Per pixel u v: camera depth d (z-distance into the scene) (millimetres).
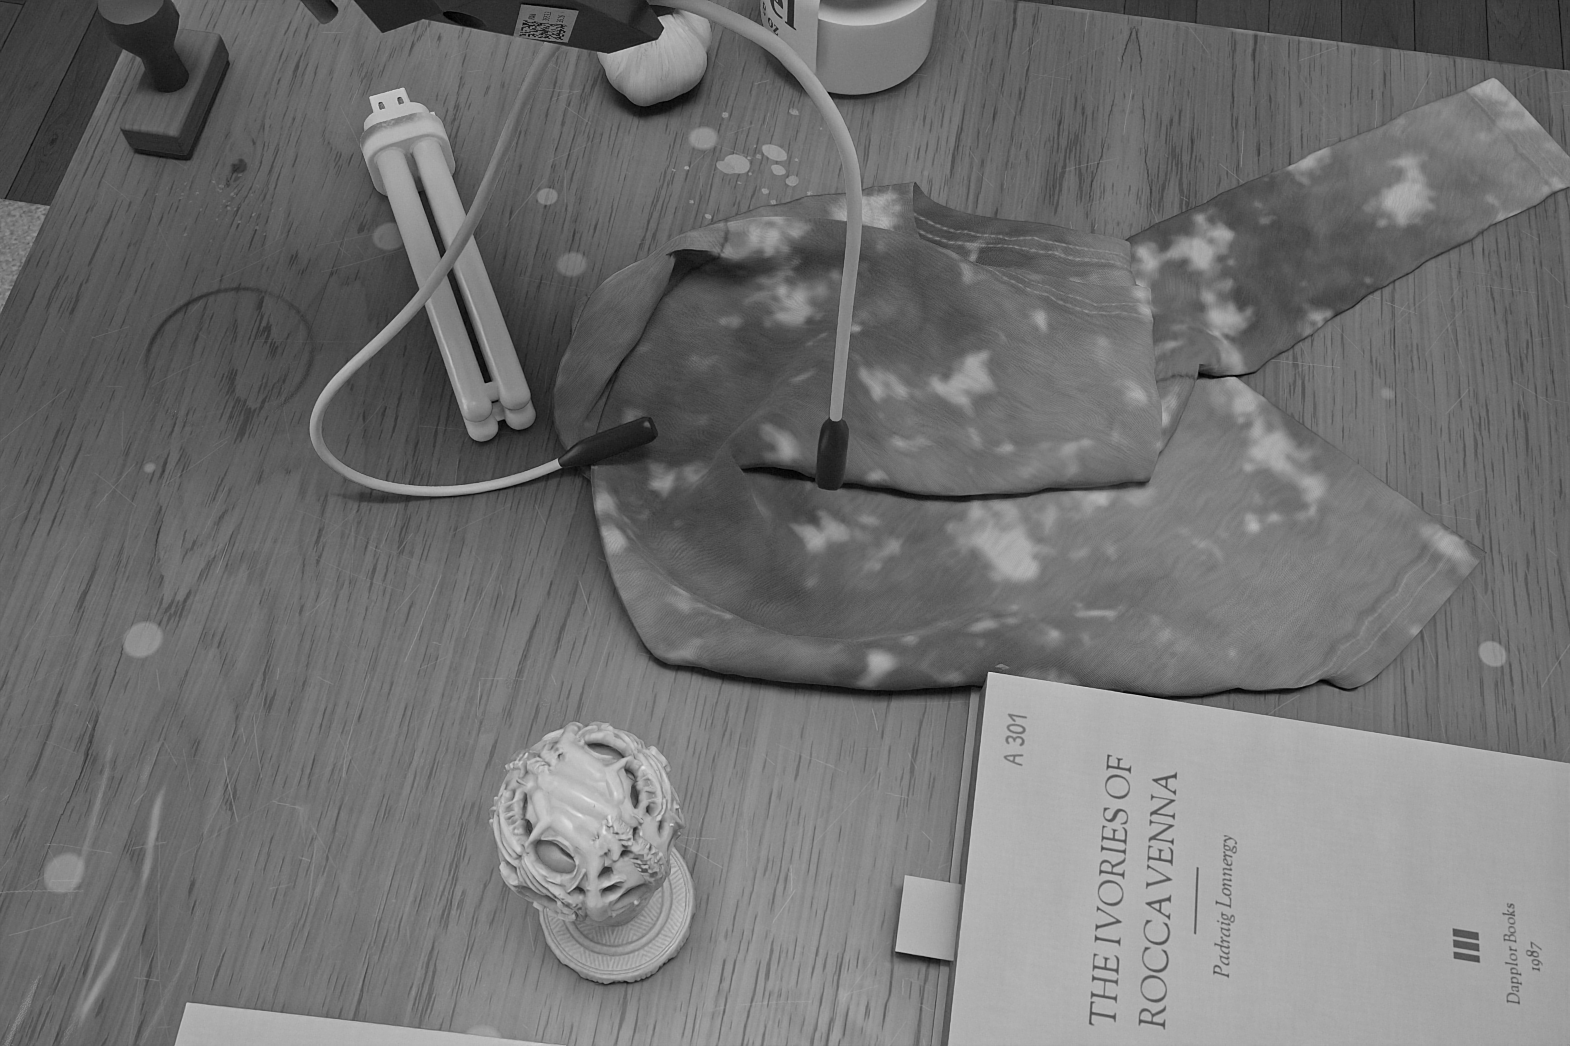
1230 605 560
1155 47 689
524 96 396
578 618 562
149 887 517
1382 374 614
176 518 578
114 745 539
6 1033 496
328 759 537
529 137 661
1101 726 518
